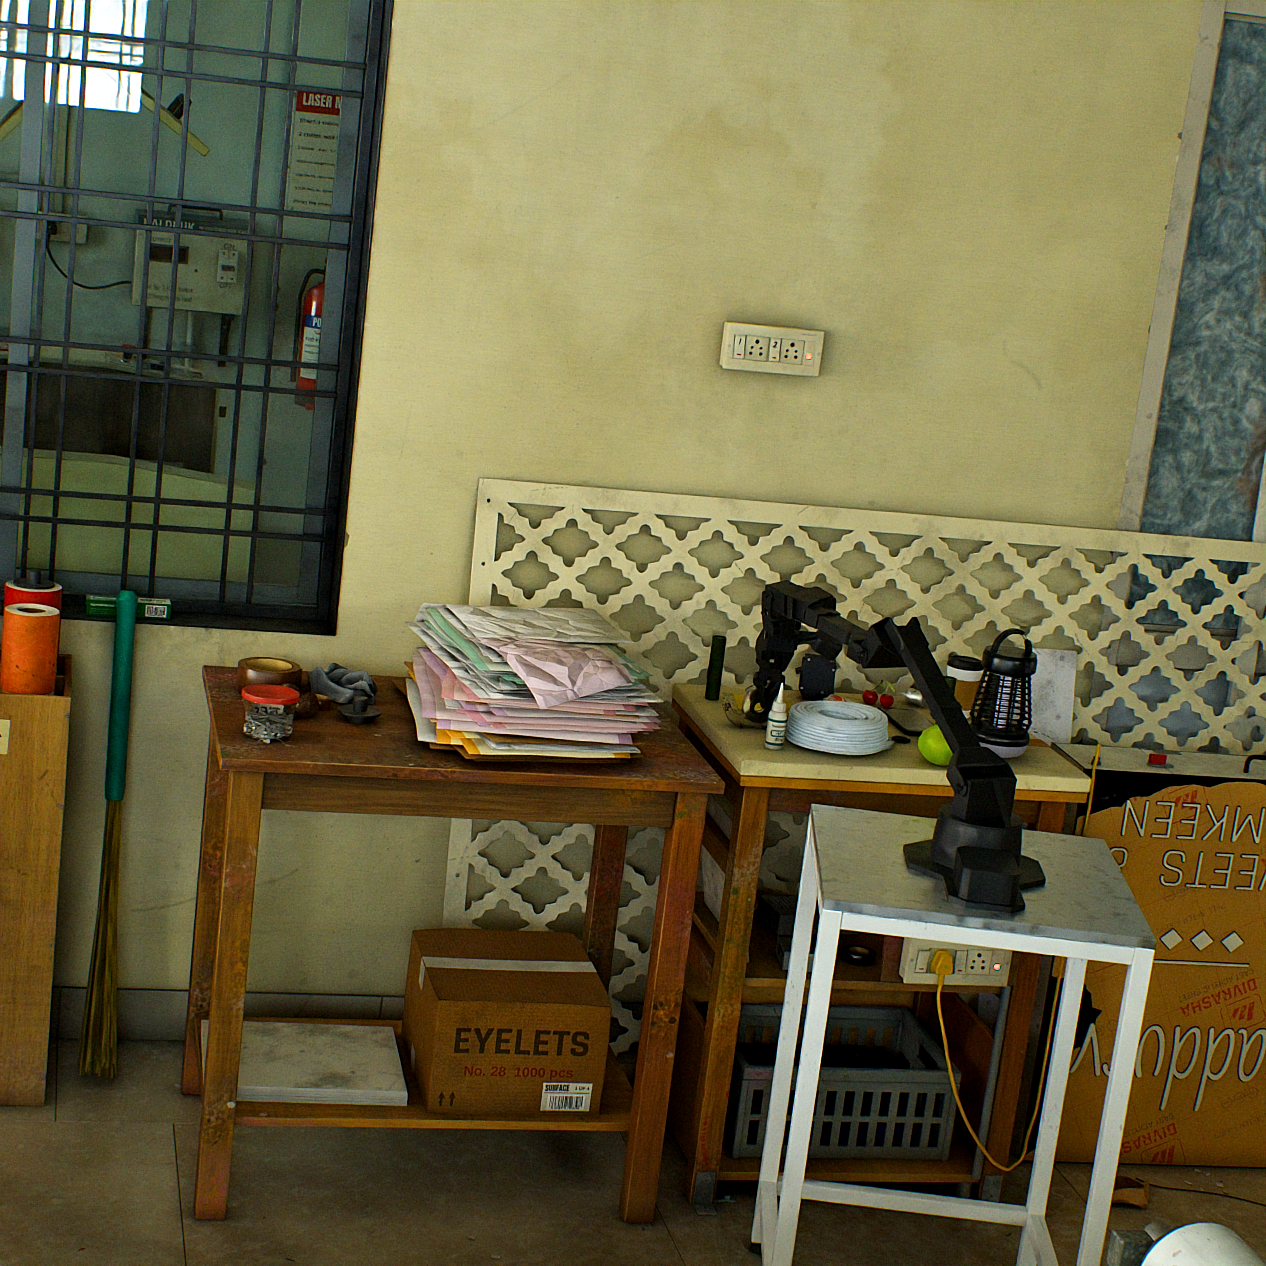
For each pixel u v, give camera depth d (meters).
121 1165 4.042
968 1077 4.401
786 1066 3.917
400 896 4.600
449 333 4.358
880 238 4.483
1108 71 4.497
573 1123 4.044
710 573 4.573
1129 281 4.607
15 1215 3.832
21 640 4.054
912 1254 4.057
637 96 4.325
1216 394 4.737
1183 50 4.518
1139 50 4.500
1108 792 4.322
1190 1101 4.504
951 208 4.498
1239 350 4.724
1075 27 4.463
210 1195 3.879
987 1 4.417
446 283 4.335
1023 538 4.647
